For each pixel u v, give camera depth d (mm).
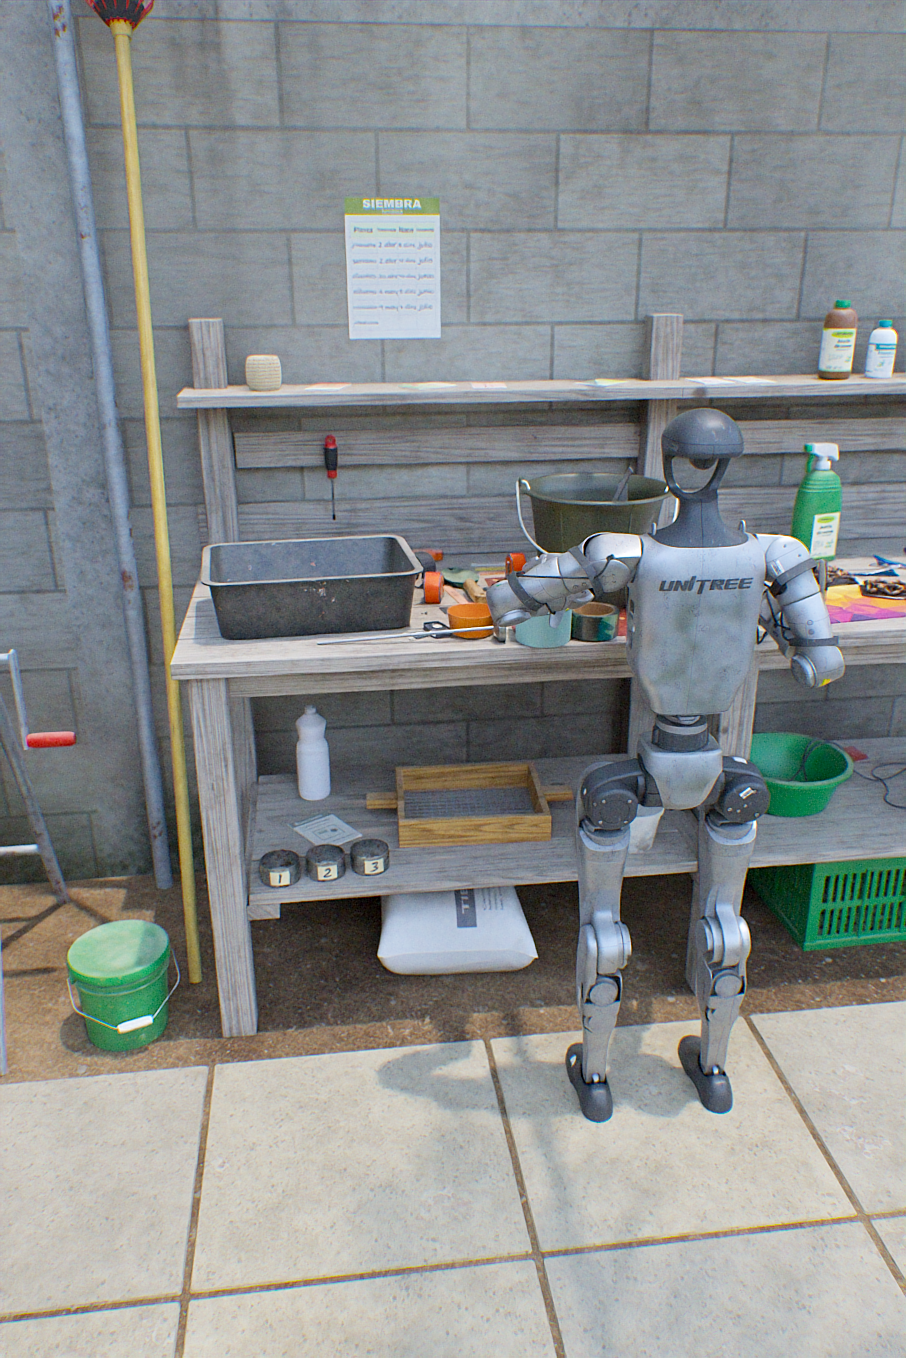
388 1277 1753
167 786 2821
